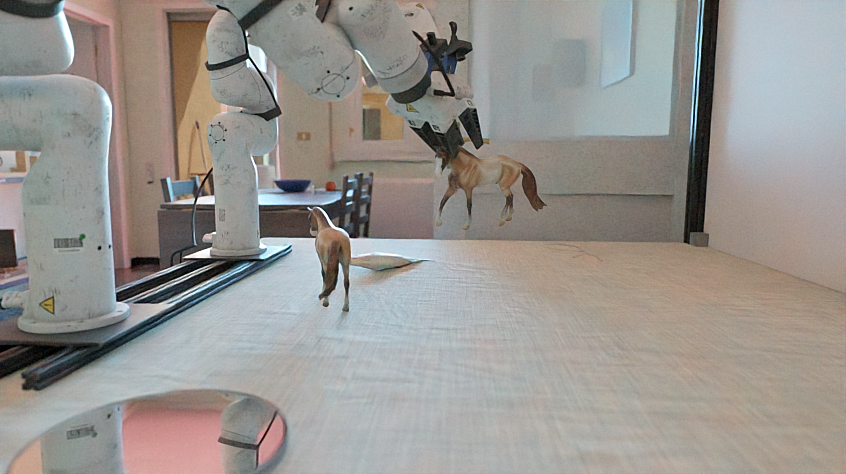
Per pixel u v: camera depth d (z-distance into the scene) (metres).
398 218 4.965
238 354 0.703
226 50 1.228
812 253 1.133
